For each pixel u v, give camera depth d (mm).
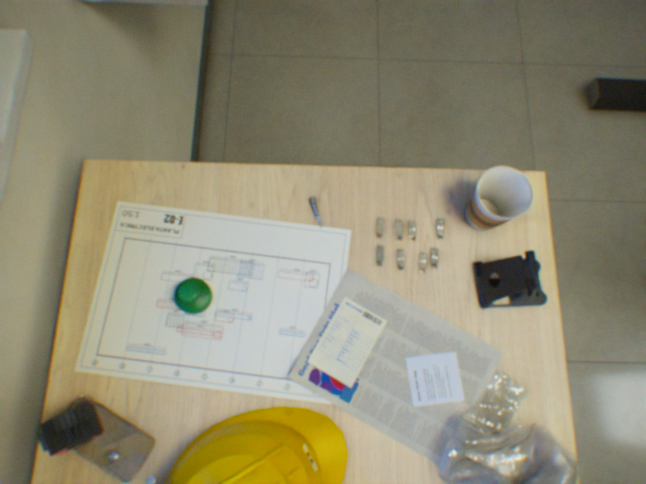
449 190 896
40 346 821
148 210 870
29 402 793
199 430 776
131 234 858
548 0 2117
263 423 740
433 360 812
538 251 869
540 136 1939
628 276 1794
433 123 1943
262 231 865
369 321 827
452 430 784
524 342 825
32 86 781
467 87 1991
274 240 861
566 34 2072
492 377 809
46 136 824
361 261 856
